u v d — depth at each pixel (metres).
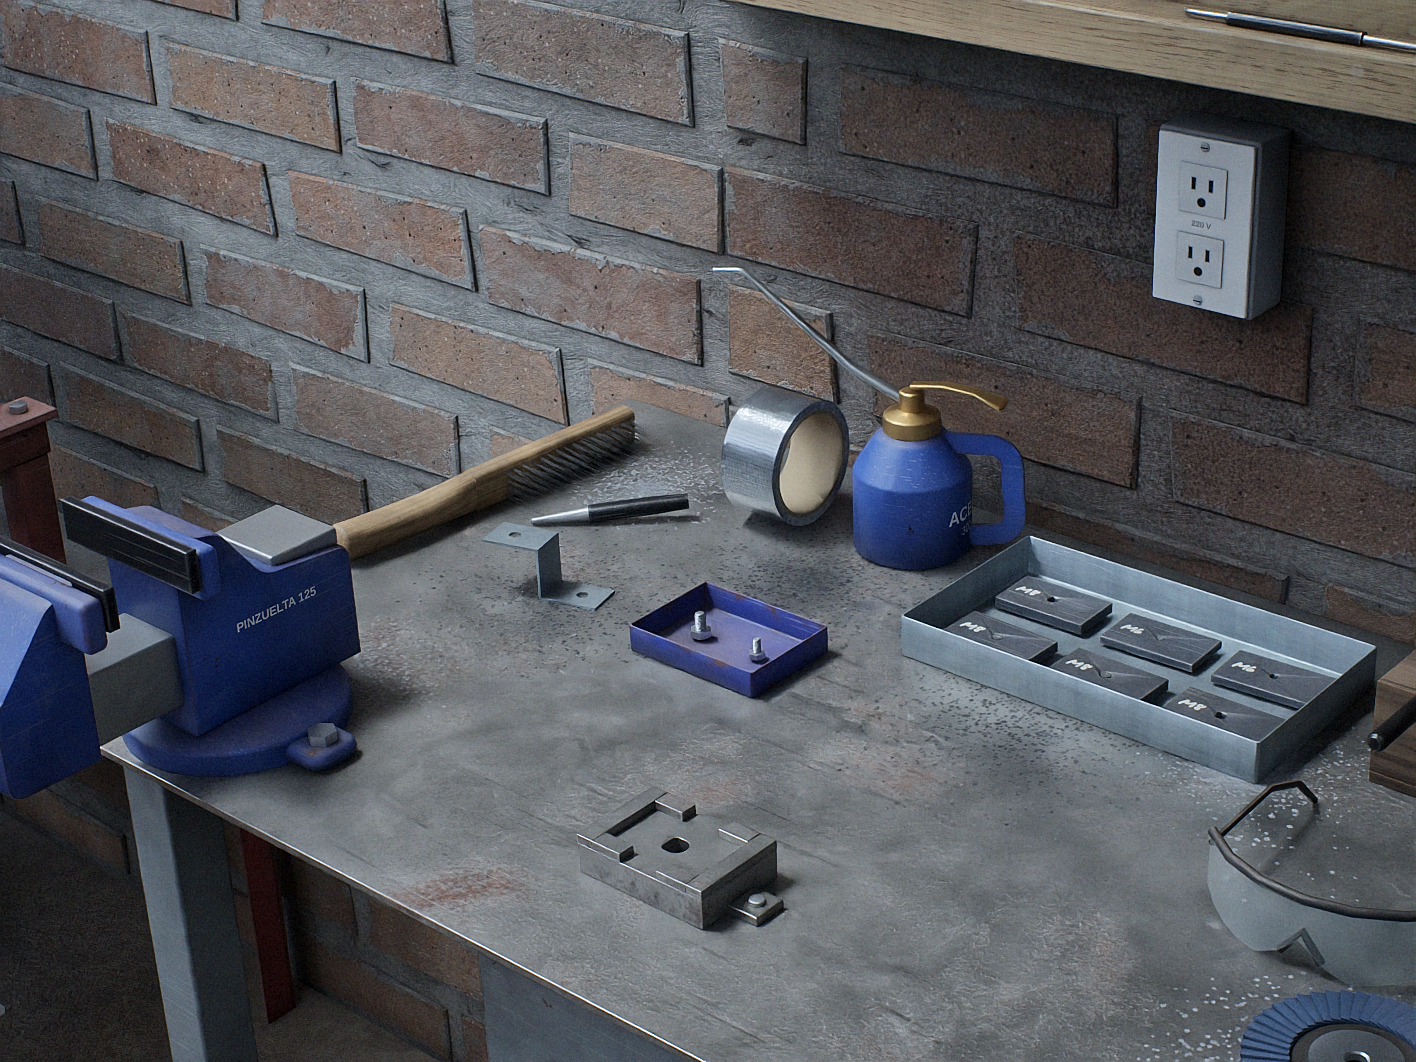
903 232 1.838
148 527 1.519
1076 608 1.692
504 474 1.895
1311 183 1.596
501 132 2.088
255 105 2.296
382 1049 2.721
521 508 1.895
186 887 1.711
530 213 2.106
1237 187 1.582
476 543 1.845
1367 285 1.600
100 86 2.451
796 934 1.389
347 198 2.257
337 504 2.440
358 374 2.349
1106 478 1.793
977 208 1.788
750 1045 1.302
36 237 2.637
